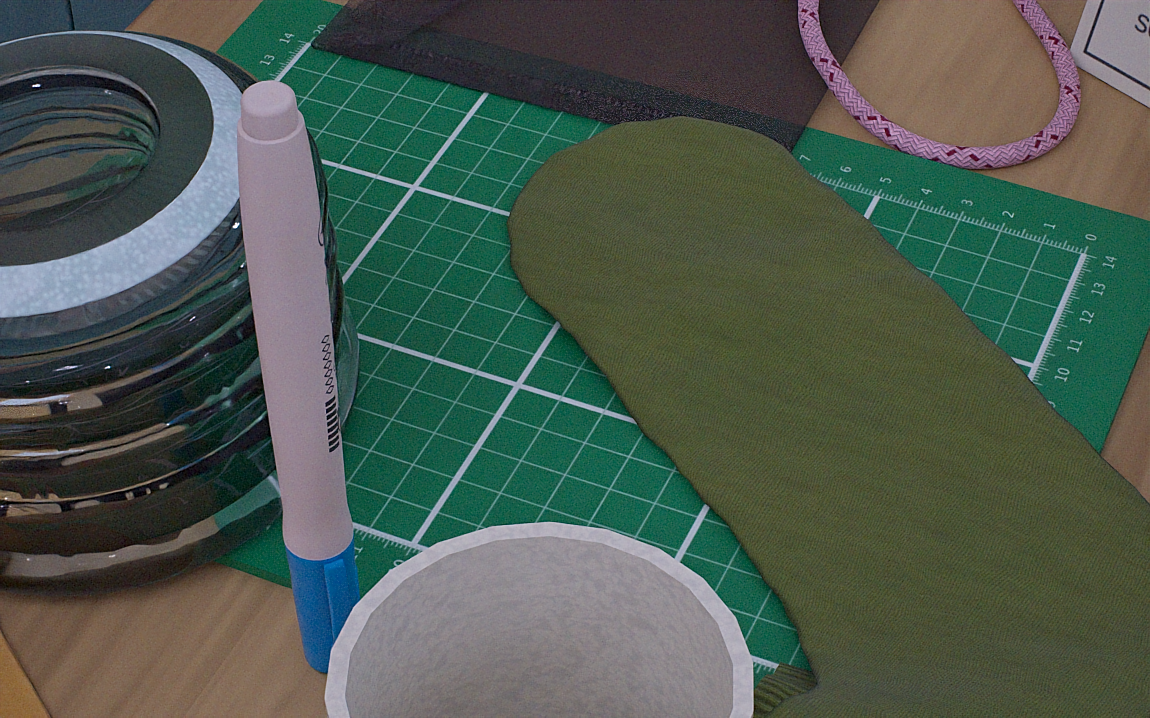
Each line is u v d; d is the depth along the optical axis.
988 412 0.515
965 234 0.562
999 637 0.470
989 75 0.610
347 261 0.557
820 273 0.548
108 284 0.453
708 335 0.532
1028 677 0.454
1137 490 0.505
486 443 0.516
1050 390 0.525
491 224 0.566
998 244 0.559
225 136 0.476
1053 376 0.528
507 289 0.550
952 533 0.492
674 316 0.535
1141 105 0.601
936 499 0.499
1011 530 0.492
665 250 0.555
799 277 0.547
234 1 0.636
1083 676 0.455
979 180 0.576
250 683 0.474
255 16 0.626
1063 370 0.529
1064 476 0.504
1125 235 0.561
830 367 0.527
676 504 0.503
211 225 0.464
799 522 0.496
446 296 0.548
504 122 0.593
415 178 0.578
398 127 0.592
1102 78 0.607
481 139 0.588
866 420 0.516
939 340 0.530
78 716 0.468
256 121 0.382
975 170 0.583
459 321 0.543
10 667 0.475
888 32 0.623
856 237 0.555
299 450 0.430
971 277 0.551
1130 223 0.564
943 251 0.558
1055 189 0.578
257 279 0.404
